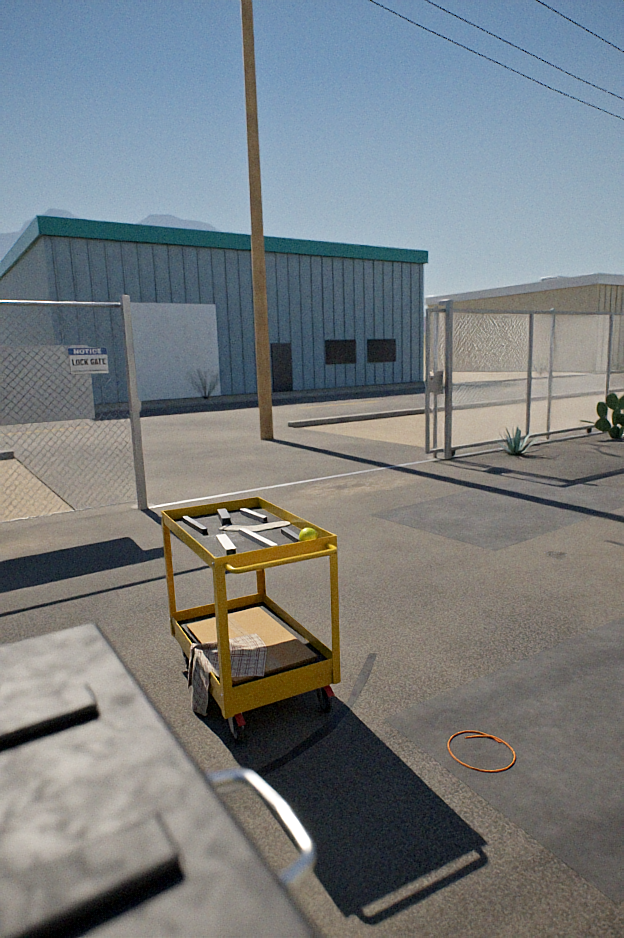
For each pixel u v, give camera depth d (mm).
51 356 5483
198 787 541
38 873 437
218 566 2132
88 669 756
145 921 413
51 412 5554
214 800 524
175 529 2612
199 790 537
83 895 418
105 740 613
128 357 5729
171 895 432
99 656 789
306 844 488
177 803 522
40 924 399
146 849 455
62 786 548
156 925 410
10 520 5483
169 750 593
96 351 5686
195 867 455
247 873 448
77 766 574
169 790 538
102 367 5736
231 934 401
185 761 576
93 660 779
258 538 2423
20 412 5410
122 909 422
